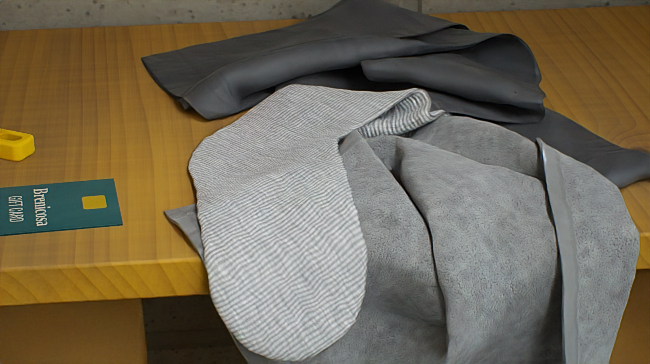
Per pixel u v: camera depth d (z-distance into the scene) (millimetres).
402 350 770
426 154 775
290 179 767
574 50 990
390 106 839
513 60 951
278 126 849
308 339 732
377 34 958
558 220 750
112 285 731
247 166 808
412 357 766
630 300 930
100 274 728
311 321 732
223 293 723
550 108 900
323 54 901
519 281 743
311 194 752
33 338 888
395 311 766
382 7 985
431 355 754
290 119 852
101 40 1008
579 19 1045
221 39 1010
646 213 773
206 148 839
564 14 1055
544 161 770
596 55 981
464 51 969
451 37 952
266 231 739
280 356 730
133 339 898
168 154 841
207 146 842
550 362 785
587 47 995
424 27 961
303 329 732
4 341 885
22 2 1028
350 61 906
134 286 733
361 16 982
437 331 763
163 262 730
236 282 724
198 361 1153
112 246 742
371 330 774
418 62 887
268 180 769
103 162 831
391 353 773
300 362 760
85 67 963
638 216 770
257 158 816
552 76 947
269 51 903
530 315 757
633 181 797
